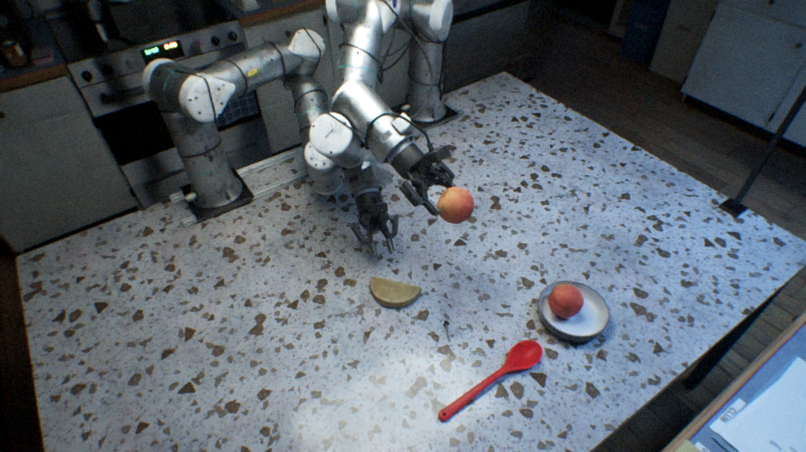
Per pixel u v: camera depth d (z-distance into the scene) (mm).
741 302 1246
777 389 942
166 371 1137
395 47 2962
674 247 1384
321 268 1352
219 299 1283
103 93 2140
